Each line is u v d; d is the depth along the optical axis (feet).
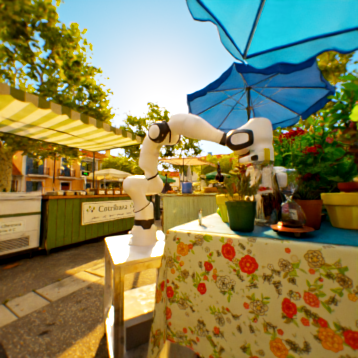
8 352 3.135
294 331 1.099
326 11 2.457
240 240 1.360
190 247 1.561
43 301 4.650
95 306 4.383
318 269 1.094
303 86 7.537
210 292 1.417
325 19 2.509
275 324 1.148
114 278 2.318
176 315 1.563
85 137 13.832
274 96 8.783
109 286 3.558
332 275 1.055
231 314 1.296
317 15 2.487
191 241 1.563
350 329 0.962
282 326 1.133
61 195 8.725
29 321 3.905
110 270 3.594
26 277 6.048
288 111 9.479
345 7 2.452
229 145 2.386
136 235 3.158
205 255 1.481
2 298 4.819
